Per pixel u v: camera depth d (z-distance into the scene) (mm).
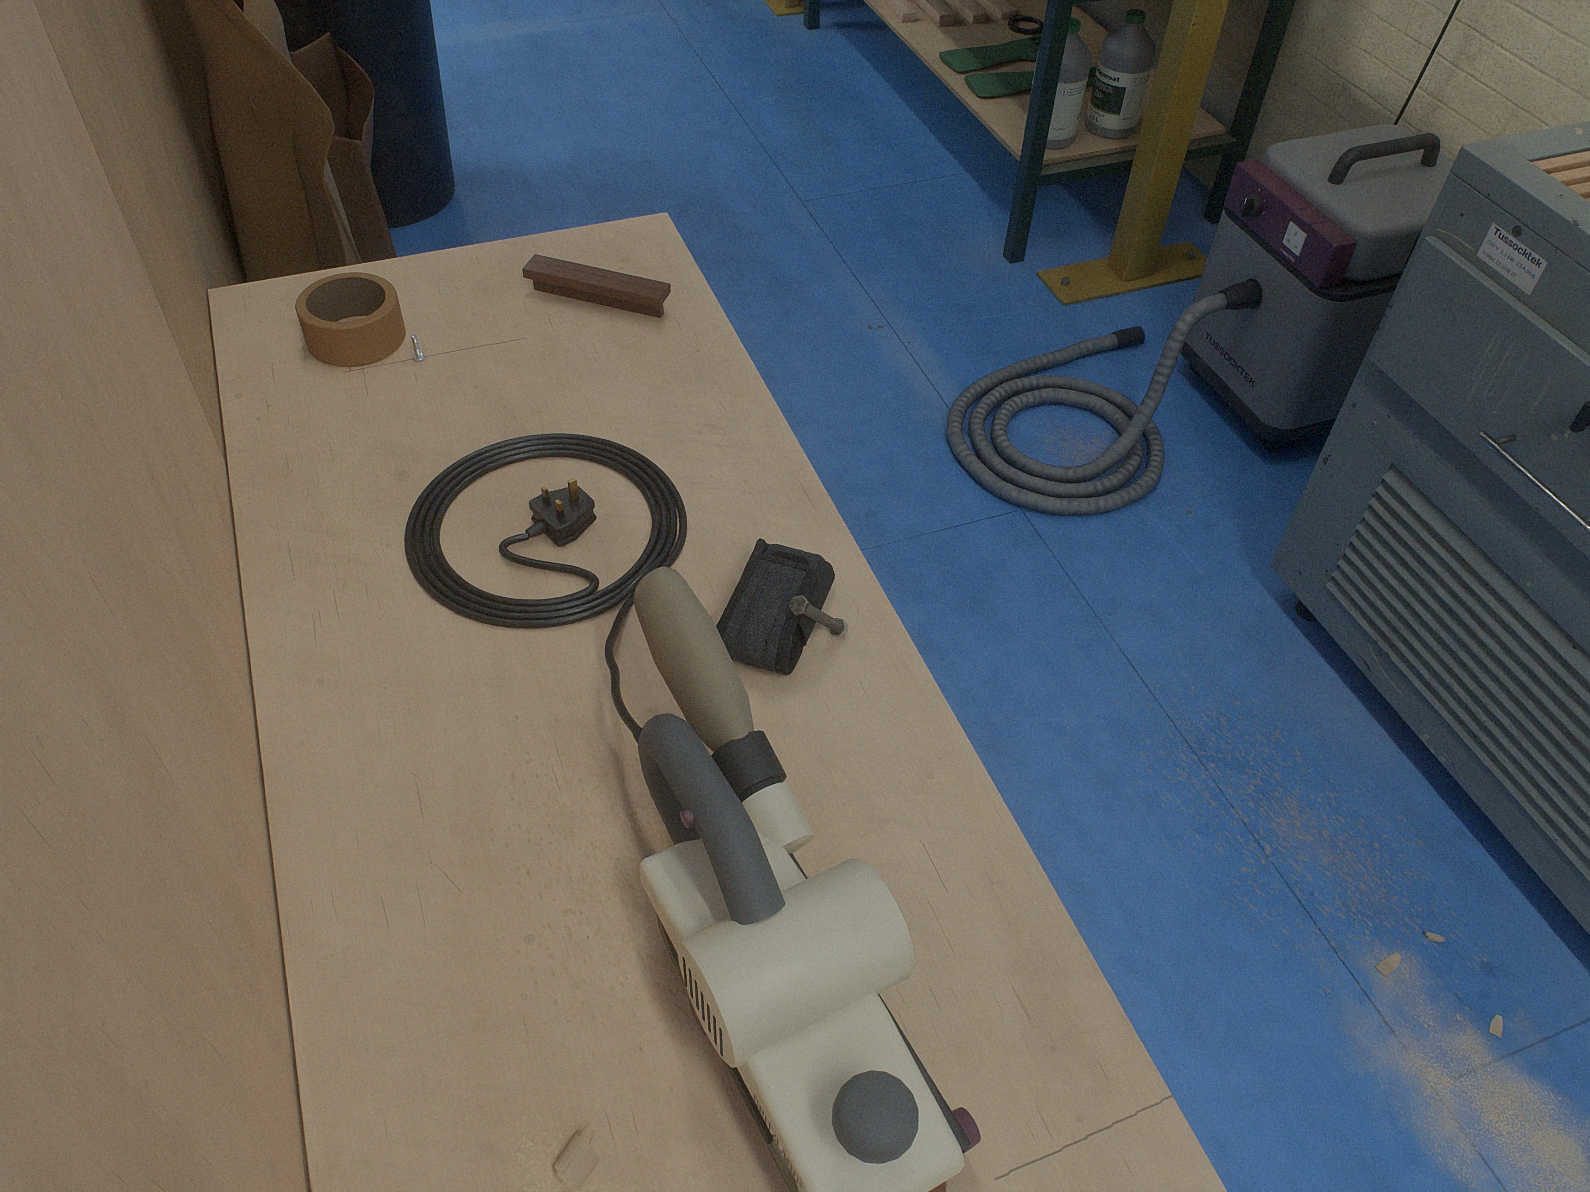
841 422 2626
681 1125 771
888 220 3169
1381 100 2717
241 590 1068
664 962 843
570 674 1007
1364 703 2166
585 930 857
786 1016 701
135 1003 526
